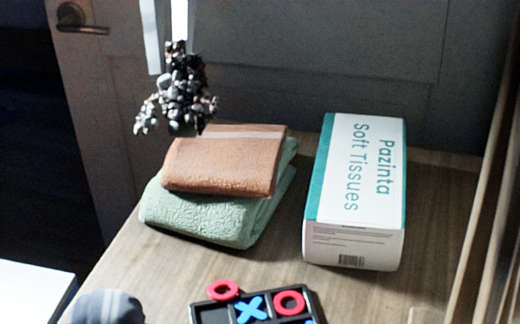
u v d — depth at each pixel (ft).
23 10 8.191
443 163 2.861
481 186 1.594
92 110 4.336
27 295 3.130
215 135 2.808
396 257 2.274
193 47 3.795
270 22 3.548
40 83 9.625
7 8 8.261
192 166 2.609
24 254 6.483
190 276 2.375
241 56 3.739
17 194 7.342
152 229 2.605
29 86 9.569
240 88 3.896
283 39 3.591
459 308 1.854
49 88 9.469
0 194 7.359
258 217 2.513
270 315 2.188
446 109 3.559
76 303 2.059
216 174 2.543
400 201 2.312
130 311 2.024
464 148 3.680
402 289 2.256
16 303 3.087
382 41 3.422
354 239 2.263
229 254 2.461
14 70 10.067
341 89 3.713
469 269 1.747
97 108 4.312
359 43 3.470
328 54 3.567
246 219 2.452
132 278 2.380
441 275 2.297
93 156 4.611
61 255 6.450
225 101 3.982
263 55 3.693
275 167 2.558
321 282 2.312
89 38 3.968
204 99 1.570
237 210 2.471
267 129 2.775
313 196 2.365
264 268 2.389
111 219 4.989
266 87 3.846
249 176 2.518
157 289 2.327
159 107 4.162
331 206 2.313
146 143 4.391
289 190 2.766
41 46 8.331
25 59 8.577
